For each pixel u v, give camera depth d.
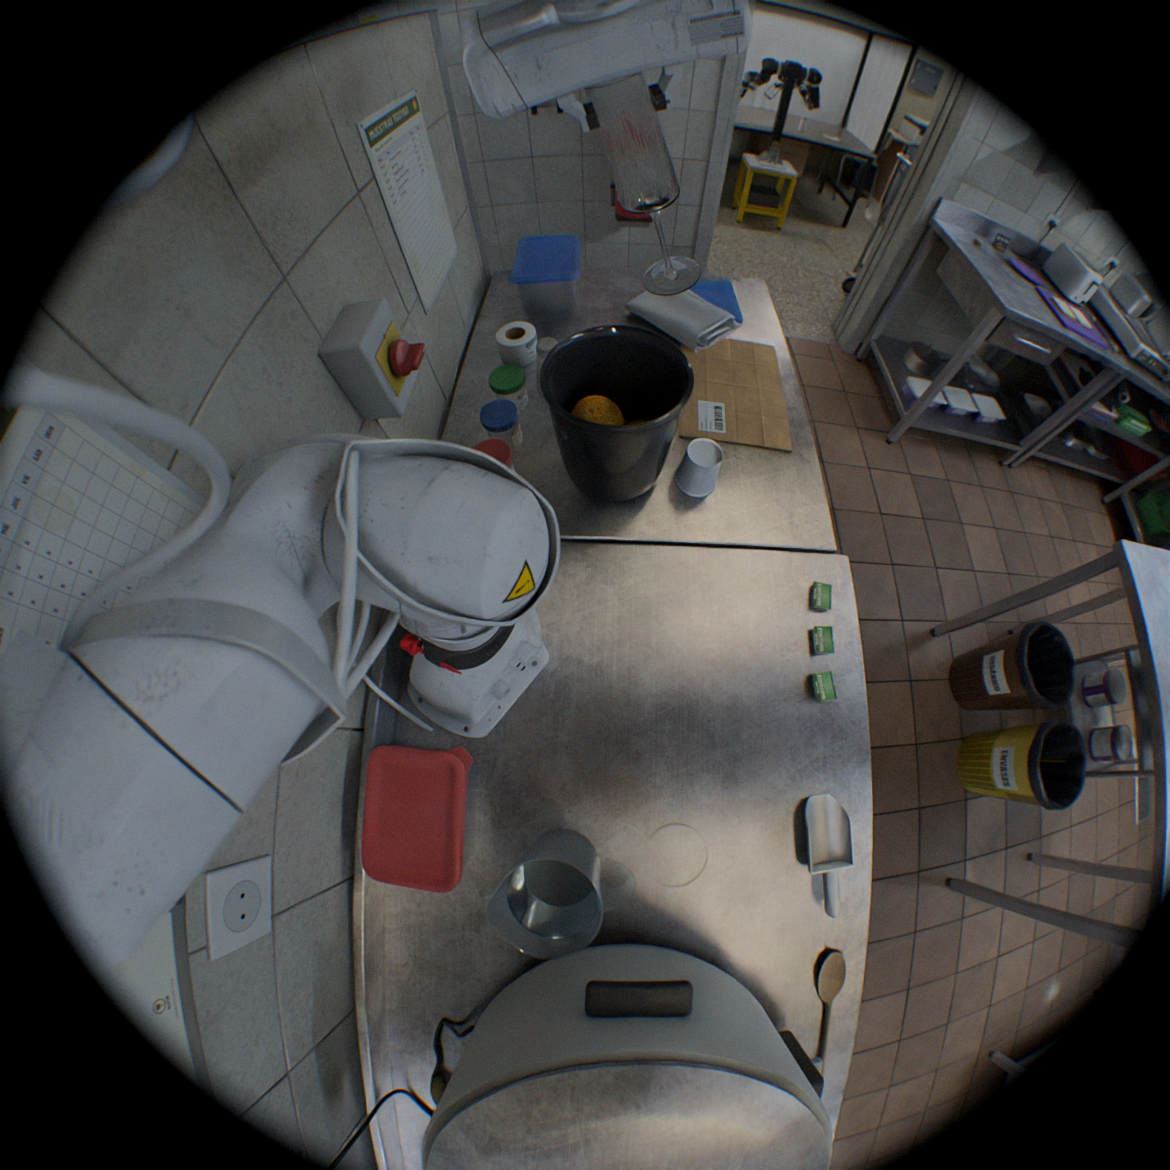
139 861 0.084
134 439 0.183
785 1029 0.405
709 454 0.609
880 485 1.727
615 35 0.142
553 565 0.282
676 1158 0.177
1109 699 1.060
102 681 0.093
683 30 0.139
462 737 0.545
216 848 0.124
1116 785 1.223
